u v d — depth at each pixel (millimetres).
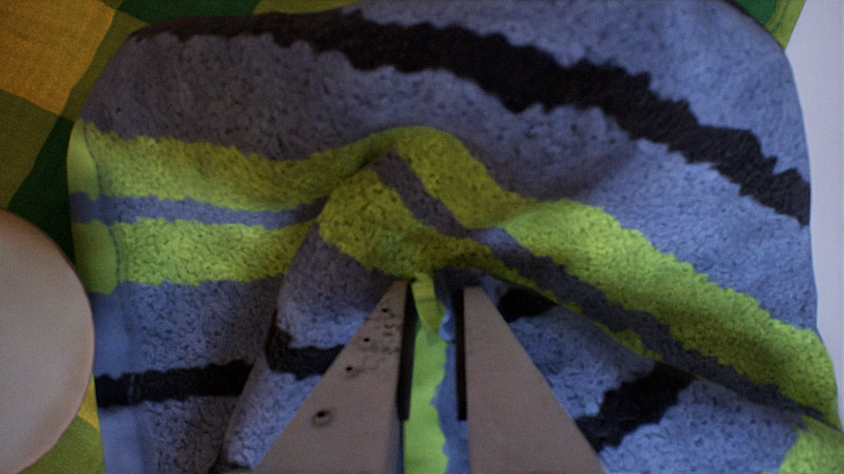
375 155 112
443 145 104
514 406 88
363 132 97
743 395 131
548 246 122
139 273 133
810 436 109
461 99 82
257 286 134
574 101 83
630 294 127
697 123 96
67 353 117
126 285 133
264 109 96
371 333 105
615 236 121
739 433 105
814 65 158
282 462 81
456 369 98
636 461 107
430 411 117
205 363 132
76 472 131
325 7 150
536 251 123
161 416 129
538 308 115
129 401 129
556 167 91
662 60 83
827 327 148
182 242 133
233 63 97
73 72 144
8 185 139
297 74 90
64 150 141
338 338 115
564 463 78
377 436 84
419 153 106
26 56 143
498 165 94
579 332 112
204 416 130
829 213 152
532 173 92
